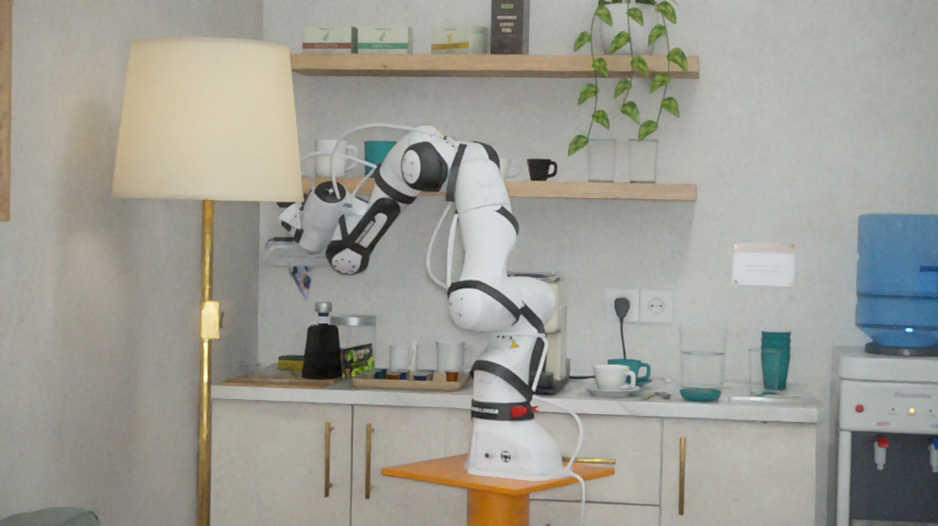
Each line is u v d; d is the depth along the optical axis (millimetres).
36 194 2738
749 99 3858
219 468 3586
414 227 4000
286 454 3560
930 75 3788
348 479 3539
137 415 3242
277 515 3568
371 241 3475
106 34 3029
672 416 3400
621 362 3645
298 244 3690
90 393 2996
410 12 3985
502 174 3817
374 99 4007
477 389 3156
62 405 2870
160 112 2759
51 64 2786
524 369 3152
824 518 3858
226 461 3583
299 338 4056
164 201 3366
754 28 3851
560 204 3939
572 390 3607
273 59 2825
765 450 3390
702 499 3415
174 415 3463
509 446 3100
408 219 4001
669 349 3906
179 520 3513
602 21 3747
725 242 3877
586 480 3454
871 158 3815
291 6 4034
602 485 3448
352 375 3769
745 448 3397
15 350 2672
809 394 3626
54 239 2817
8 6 2569
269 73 2813
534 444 3089
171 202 3409
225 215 3782
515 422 3122
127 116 2816
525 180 3951
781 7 3839
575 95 3925
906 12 3793
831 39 3822
